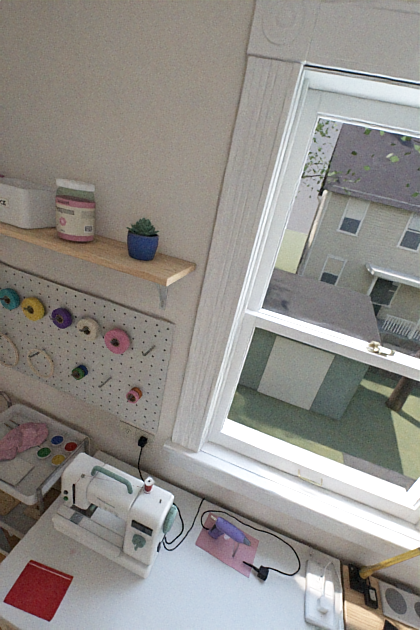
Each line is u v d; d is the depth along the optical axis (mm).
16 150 888
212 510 1160
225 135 692
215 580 951
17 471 1106
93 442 1344
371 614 952
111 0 654
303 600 945
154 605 861
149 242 728
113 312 981
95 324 988
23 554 903
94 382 1147
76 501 915
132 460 1300
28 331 1160
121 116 751
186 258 846
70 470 903
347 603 971
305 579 1004
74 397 1260
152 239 730
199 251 825
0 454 1145
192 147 726
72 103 777
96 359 1094
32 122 836
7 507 1264
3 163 922
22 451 1196
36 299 1033
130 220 857
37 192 773
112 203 854
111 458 1280
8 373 1355
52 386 1246
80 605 824
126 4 648
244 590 941
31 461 1166
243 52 616
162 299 918
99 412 1244
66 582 863
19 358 1247
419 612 966
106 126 773
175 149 740
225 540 1070
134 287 942
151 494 889
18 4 719
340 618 916
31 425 1305
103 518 984
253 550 1058
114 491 873
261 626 864
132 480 917
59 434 1308
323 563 1063
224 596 916
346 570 1068
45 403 1349
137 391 1054
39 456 1180
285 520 1135
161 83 691
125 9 652
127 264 700
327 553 1133
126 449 1283
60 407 1322
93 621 799
